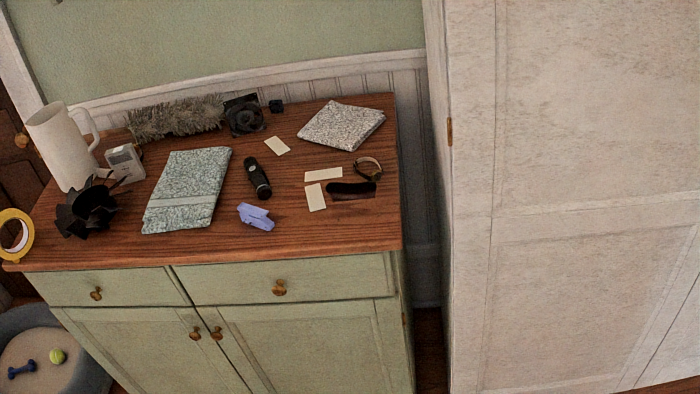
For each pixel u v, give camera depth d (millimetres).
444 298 1405
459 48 620
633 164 751
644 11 568
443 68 685
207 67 1186
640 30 589
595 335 1108
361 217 908
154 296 1016
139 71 1185
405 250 1492
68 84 1199
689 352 1206
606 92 662
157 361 1238
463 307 1004
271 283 969
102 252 930
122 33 1106
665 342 1139
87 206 1018
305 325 1082
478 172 762
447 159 809
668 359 1211
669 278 957
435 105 1002
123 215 1005
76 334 1158
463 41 613
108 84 1207
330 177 997
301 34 1129
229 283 973
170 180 1032
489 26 597
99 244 949
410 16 1095
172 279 975
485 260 903
